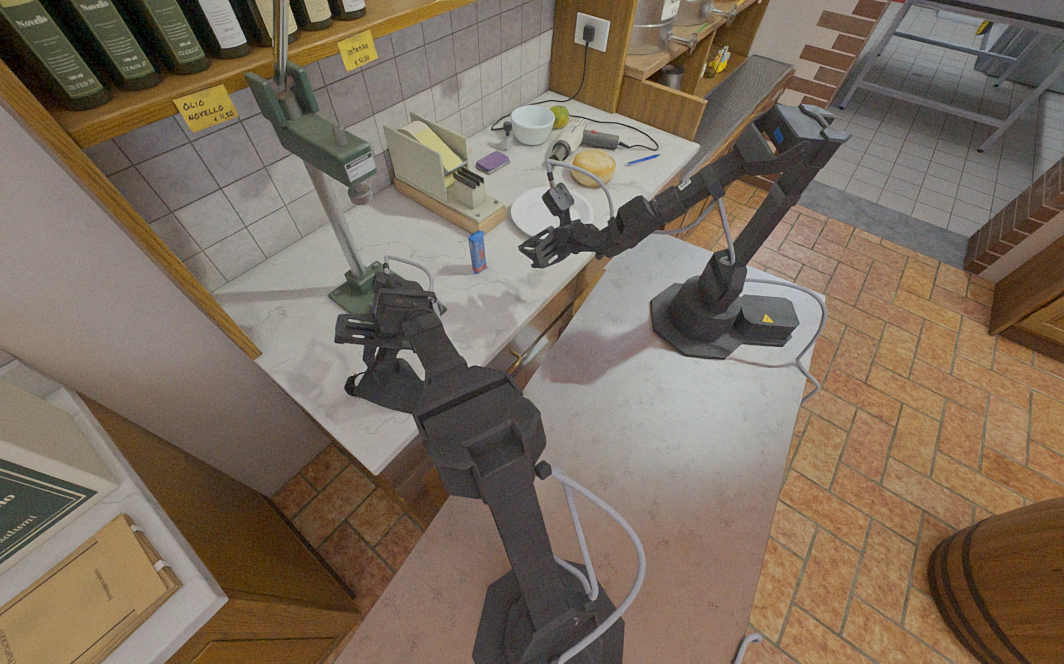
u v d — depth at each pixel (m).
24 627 0.586
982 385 1.932
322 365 0.873
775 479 0.730
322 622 1.034
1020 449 1.753
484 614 0.598
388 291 0.551
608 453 0.751
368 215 1.158
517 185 1.255
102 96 0.534
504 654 0.536
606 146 1.368
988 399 1.892
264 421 1.345
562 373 0.846
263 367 0.868
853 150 3.098
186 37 0.567
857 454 1.723
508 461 0.336
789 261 2.386
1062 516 1.125
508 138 1.328
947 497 1.630
